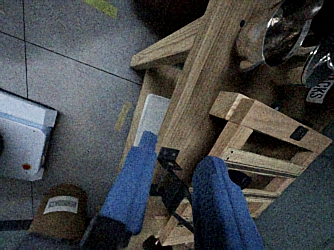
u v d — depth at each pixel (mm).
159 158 327
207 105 298
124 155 975
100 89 915
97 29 763
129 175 63
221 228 61
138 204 55
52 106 888
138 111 842
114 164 1248
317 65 243
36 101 851
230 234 57
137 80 949
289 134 305
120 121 1058
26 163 820
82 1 695
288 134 304
